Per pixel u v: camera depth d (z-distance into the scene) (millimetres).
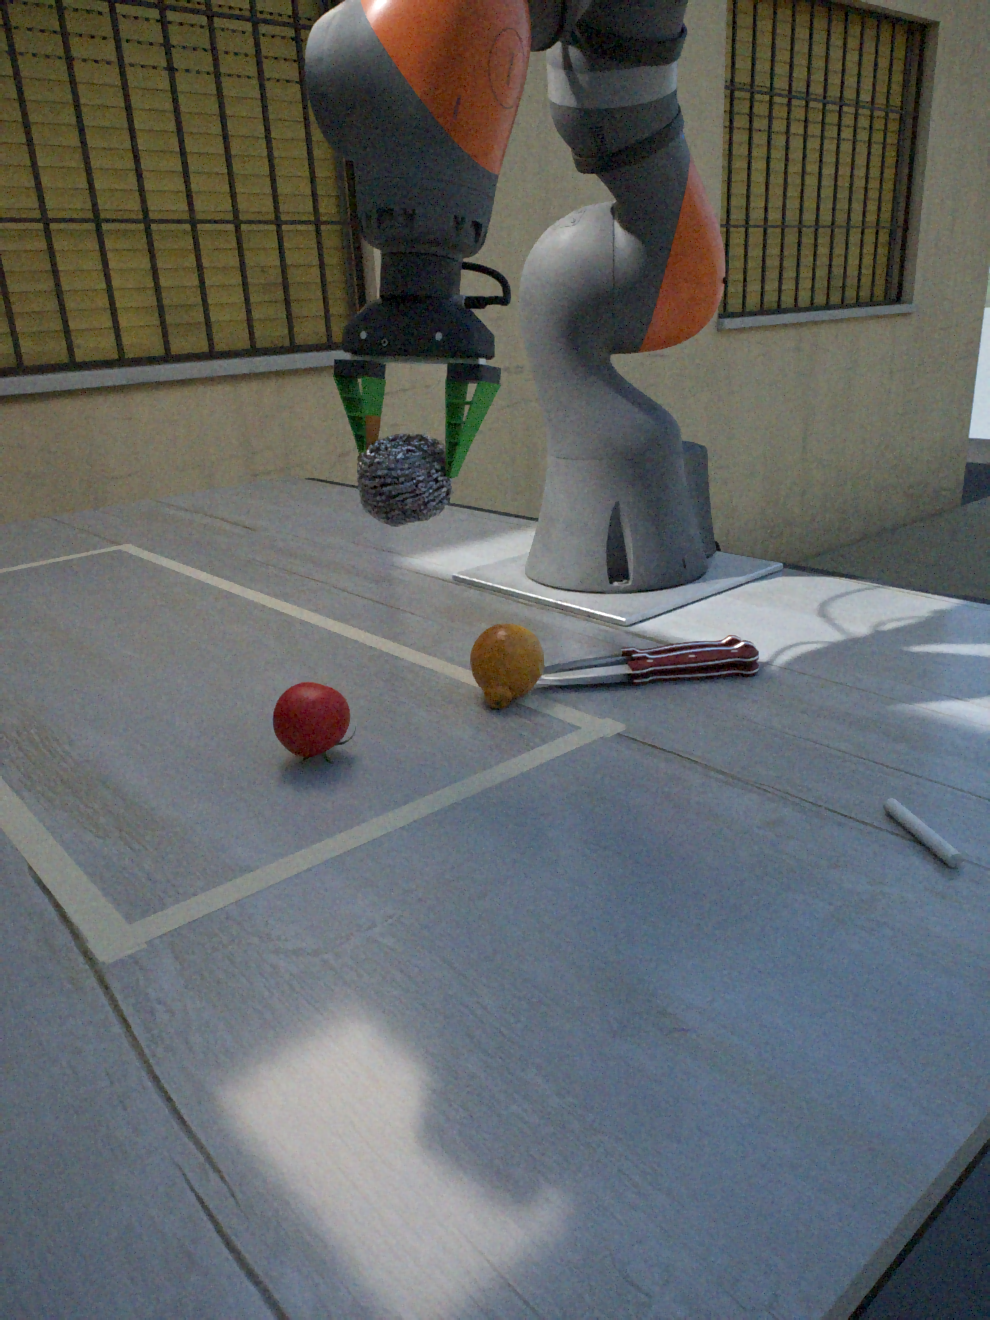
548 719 857
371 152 684
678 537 1193
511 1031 492
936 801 687
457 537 1550
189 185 2390
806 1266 366
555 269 1101
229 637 1125
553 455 1205
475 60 653
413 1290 365
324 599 1253
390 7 645
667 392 3595
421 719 872
